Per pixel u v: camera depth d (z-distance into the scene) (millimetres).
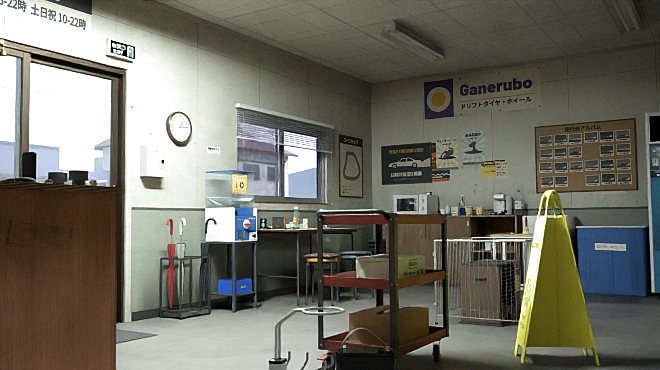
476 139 7719
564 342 3381
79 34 4667
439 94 7999
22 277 1882
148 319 5079
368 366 2694
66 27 4575
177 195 5449
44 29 4429
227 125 6039
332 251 7566
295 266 6903
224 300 5903
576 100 7103
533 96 7354
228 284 5523
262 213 6445
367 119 8450
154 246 5206
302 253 7027
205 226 5370
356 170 8121
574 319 3374
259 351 3780
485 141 7660
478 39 6516
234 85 6149
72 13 4623
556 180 7174
